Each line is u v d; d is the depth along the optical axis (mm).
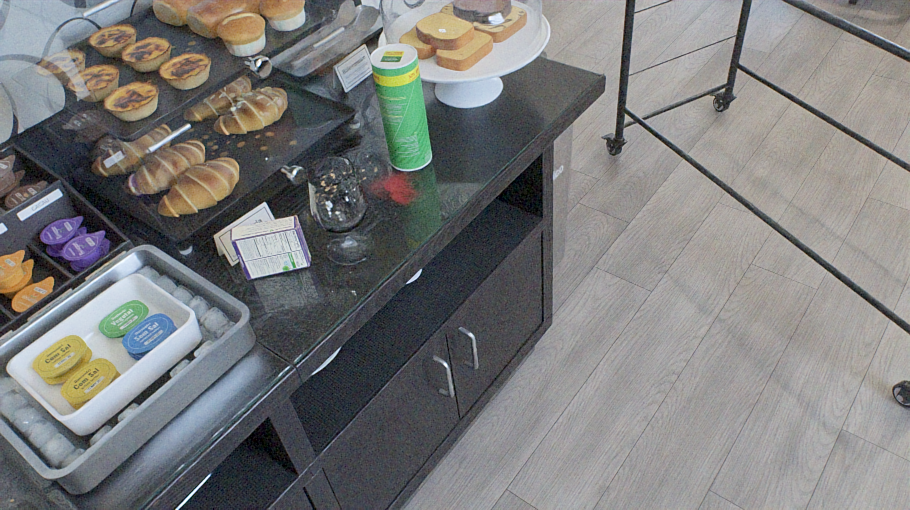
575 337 1949
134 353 807
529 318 1667
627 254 2154
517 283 1531
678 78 2809
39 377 829
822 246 2105
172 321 836
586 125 2642
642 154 2490
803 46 2892
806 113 2572
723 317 1952
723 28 3051
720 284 2037
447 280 1396
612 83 2827
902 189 2246
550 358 1907
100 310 866
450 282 1391
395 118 1013
